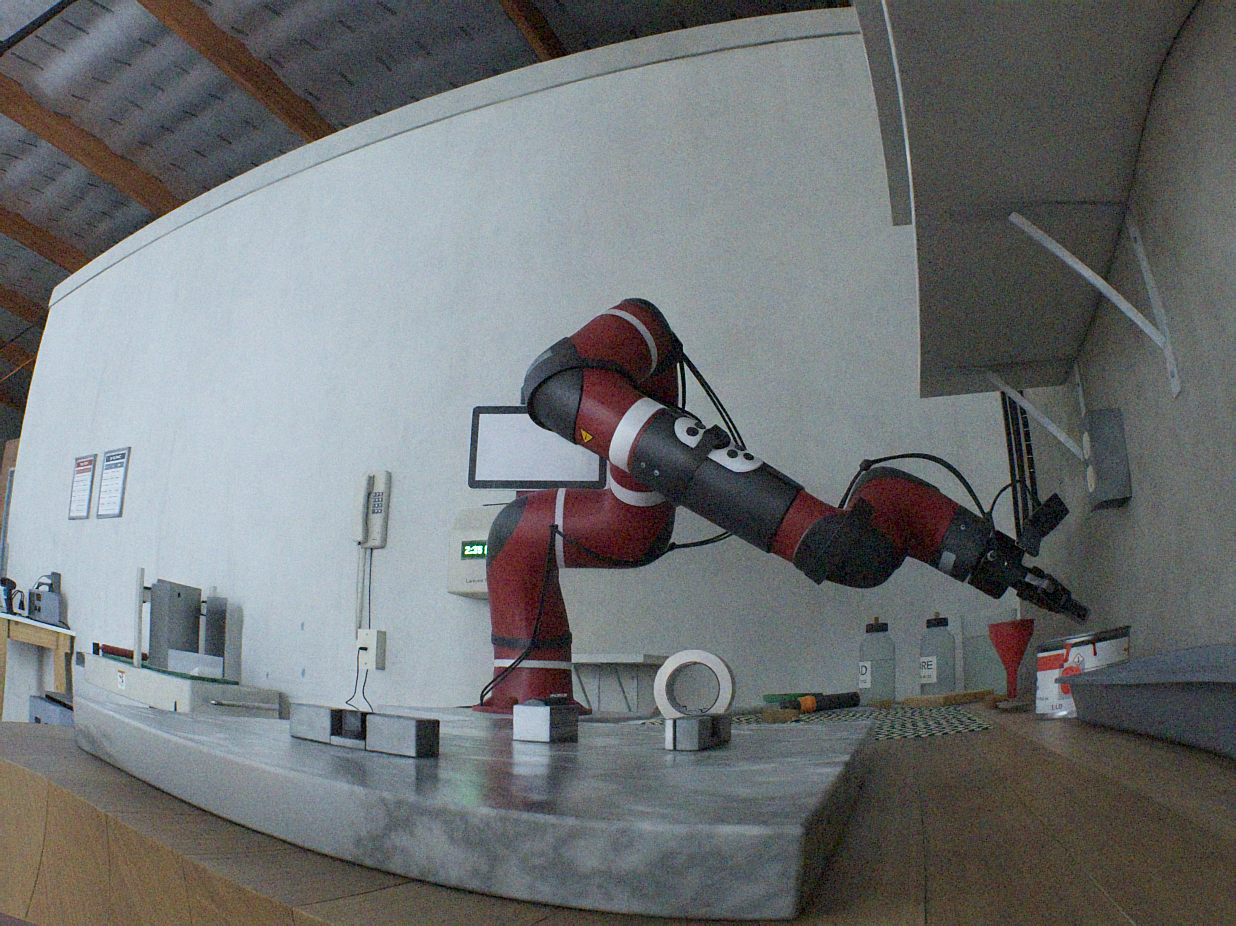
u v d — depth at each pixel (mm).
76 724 247
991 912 120
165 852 149
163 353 2962
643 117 2360
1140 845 132
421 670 2089
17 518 3311
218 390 2728
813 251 2026
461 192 2538
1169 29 350
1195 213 396
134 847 154
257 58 5567
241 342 2751
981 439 1737
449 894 168
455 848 177
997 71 448
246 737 269
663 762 299
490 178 2509
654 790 218
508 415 1462
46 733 251
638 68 2435
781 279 2037
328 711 298
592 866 164
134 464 2845
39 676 2879
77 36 4604
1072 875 126
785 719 953
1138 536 681
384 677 2124
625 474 1192
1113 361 741
